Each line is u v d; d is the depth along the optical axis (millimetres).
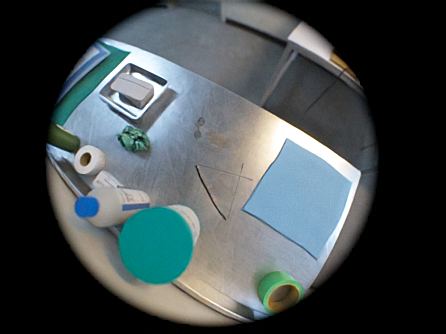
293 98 1430
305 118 1370
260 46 1631
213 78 1501
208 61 1566
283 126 420
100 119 436
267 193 368
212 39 1668
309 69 1539
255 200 363
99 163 378
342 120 1365
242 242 343
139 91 419
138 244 195
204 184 338
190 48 1629
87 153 382
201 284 302
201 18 1803
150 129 423
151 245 195
